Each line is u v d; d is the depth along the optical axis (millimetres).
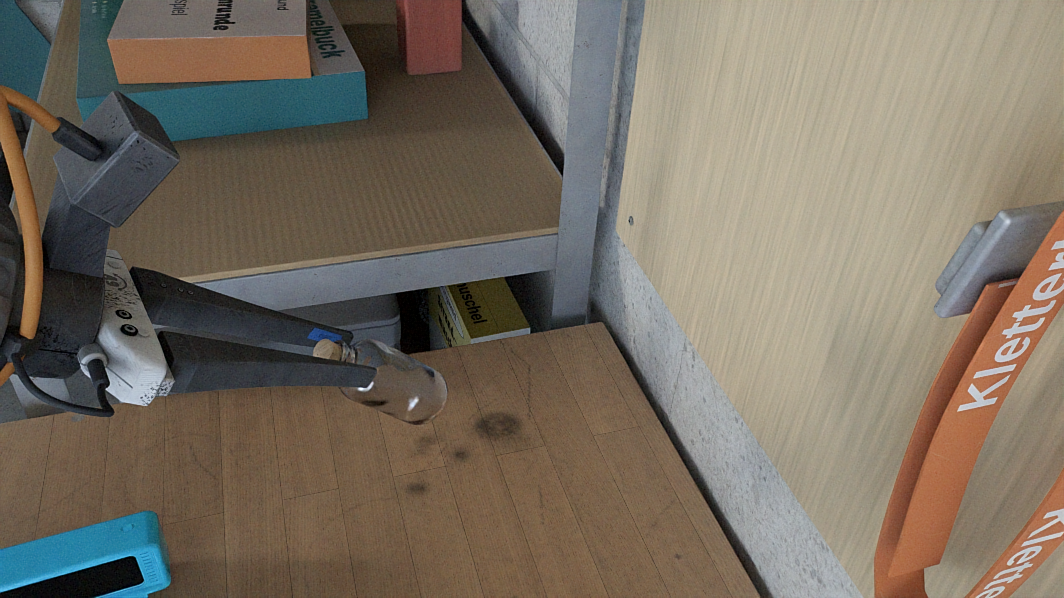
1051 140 325
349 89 910
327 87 901
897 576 392
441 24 997
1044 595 362
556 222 800
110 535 570
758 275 538
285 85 884
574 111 719
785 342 520
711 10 545
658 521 665
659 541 651
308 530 644
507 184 848
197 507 655
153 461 687
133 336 397
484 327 970
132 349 391
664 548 646
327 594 604
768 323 535
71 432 707
